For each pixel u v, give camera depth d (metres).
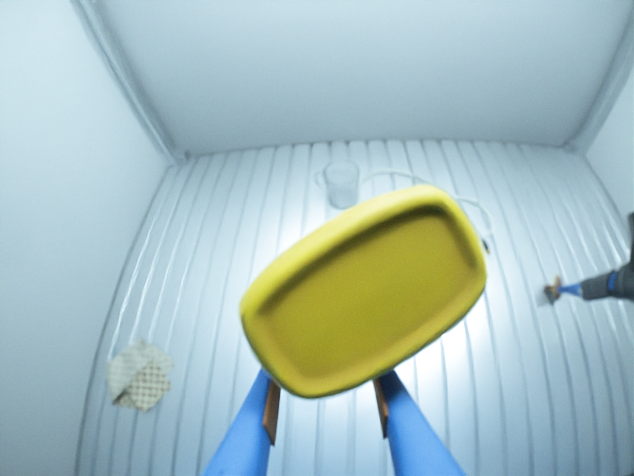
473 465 0.336
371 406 0.421
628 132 0.451
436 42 0.514
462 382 0.416
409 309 0.066
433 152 0.720
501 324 0.457
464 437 0.366
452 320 0.064
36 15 0.295
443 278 0.065
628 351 0.357
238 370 0.492
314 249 0.066
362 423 0.408
